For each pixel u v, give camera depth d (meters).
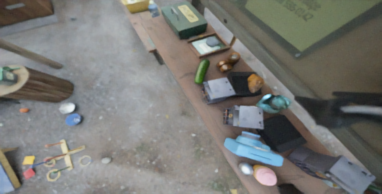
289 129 0.358
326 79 0.296
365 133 0.284
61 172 1.176
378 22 0.193
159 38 0.561
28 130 1.337
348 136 0.306
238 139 0.346
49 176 1.167
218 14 0.498
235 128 0.406
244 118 0.307
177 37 0.560
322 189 0.339
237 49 1.650
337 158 0.273
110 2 2.101
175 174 1.141
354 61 0.239
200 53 0.512
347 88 0.270
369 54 0.218
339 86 0.281
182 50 0.531
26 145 1.282
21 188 1.140
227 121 0.392
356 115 0.143
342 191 0.336
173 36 0.563
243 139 0.332
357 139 0.294
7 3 1.700
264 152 0.278
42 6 1.865
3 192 1.085
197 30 0.533
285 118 0.372
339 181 0.254
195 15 0.523
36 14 1.932
